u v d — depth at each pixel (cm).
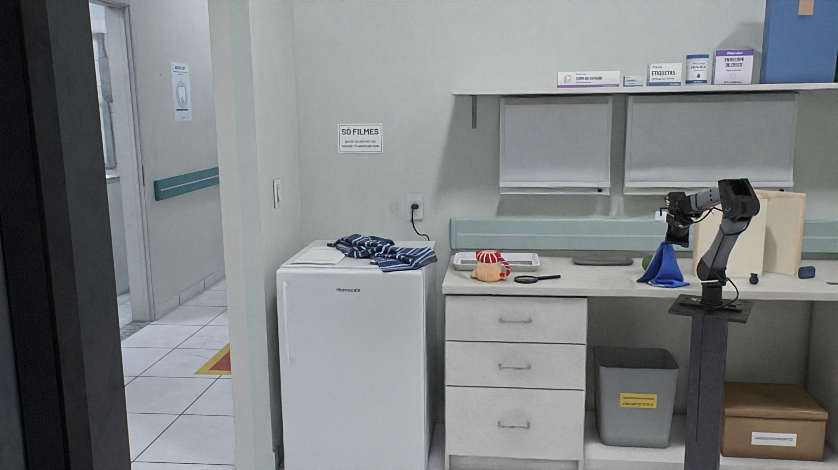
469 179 310.5
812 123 292.1
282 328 266.2
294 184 309.9
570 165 298.3
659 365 300.4
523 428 267.4
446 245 316.9
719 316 221.2
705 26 289.6
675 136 291.9
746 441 276.1
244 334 275.2
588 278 272.4
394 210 316.5
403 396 266.1
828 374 287.0
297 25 306.3
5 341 45.3
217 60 257.2
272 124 279.3
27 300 46.9
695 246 274.2
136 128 464.8
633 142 294.0
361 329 263.1
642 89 269.6
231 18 254.0
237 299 272.9
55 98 54.0
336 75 308.4
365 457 272.1
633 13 291.5
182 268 530.2
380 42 304.0
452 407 273.0
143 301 486.2
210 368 398.2
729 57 277.2
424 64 303.7
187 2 536.6
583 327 262.1
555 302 261.5
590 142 295.8
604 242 306.0
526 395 269.1
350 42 305.3
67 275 55.6
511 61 299.8
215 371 393.6
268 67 274.1
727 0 287.0
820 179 295.6
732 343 308.7
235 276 271.3
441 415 330.7
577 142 296.3
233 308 273.8
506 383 269.1
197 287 554.7
